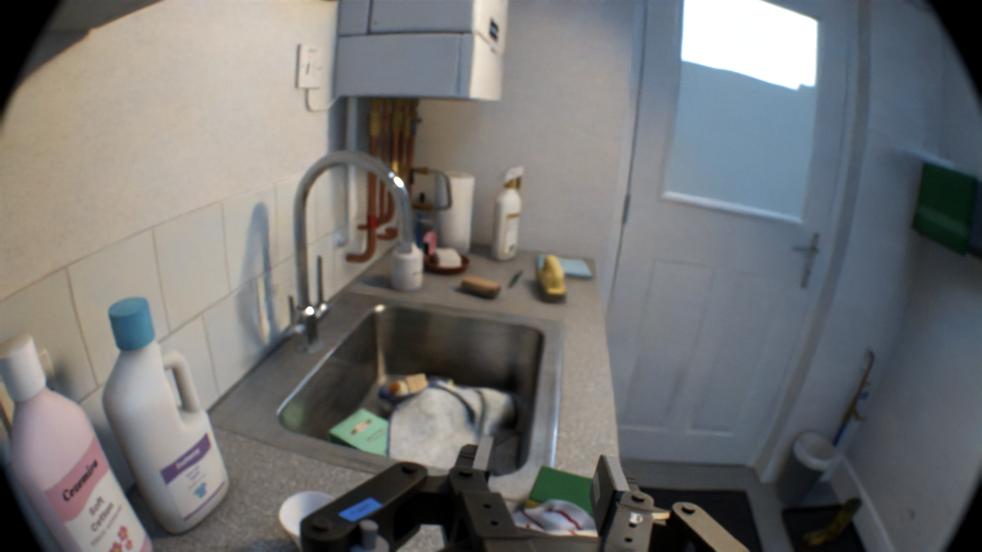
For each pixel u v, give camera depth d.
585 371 0.843
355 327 0.929
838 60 1.184
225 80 0.558
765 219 1.449
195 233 0.559
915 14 0.928
